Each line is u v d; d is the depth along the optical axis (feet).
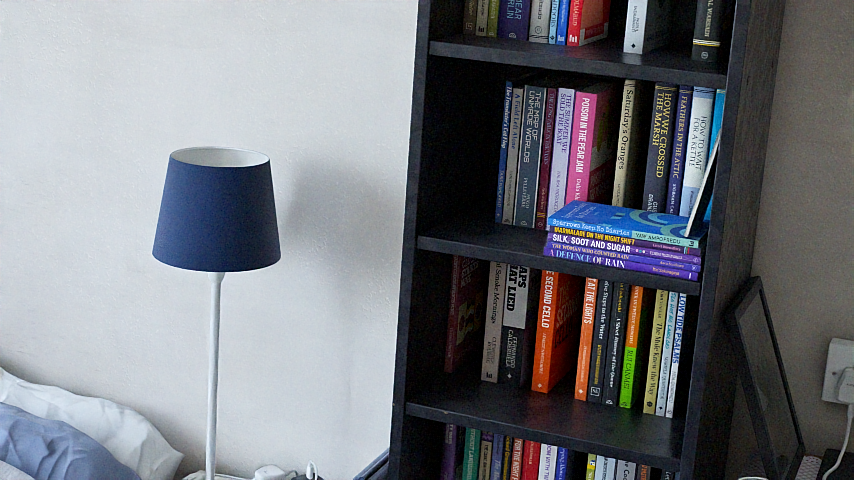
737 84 5.586
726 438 6.775
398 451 6.498
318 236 7.616
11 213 8.338
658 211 6.267
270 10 7.441
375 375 7.666
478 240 6.237
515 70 6.873
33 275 8.374
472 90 6.634
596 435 6.216
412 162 6.171
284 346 7.839
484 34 6.323
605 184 6.657
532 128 6.415
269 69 7.515
